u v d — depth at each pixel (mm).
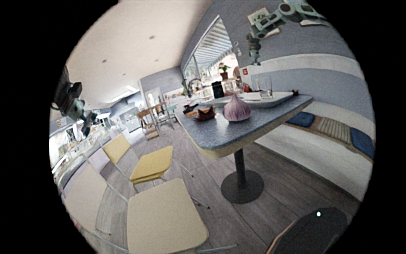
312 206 372
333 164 364
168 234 217
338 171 304
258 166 1021
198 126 255
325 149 443
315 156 551
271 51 887
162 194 406
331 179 370
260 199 672
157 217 285
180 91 5903
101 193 211
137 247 128
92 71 1012
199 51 3519
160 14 823
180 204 346
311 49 393
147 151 2203
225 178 989
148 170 619
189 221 270
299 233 177
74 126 1580
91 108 3090
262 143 1213
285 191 634
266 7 352
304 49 475
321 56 332
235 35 1185
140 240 166
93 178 207
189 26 1755
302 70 643
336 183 305
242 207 661
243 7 583
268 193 693
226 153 156
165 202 360
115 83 3079
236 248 358
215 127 218
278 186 711
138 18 593
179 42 2608
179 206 337
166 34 1805
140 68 3340
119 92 4546
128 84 4326
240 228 500
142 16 601
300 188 579
